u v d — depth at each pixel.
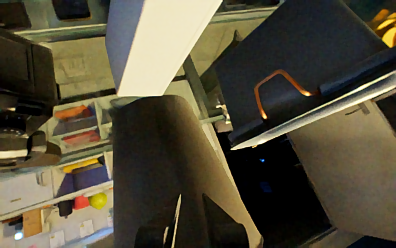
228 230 0.126
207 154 0.319
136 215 0.251
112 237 1.610
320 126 1.849
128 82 0.158
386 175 1.416
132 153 0.284
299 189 5.012
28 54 0.157
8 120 0.143
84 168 1.682
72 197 1.418
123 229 0.255
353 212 1.756
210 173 0.298
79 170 1.667
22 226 1.454
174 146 0.290
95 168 1.772
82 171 1.670
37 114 0.152
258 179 7.453
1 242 1.471
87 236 1.575
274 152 6.017
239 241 0.122
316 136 1.925
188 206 0.256
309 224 3.774
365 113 1.436
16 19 0.423
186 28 0.125
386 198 1.458
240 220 0.289
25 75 0.147
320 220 3.772
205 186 0.280
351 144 1.605
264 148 5.741
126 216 0.257
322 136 1.857
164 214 0.155
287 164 5.324
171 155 0.281
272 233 3.994
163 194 0.257
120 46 0.144
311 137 1.989
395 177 1.364
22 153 0.171
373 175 1.503
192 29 0.128
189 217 0.250
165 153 0.281
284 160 5.404
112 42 0.163
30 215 1.313
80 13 0.445
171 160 0.278
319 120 1.842
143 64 0.144
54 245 1.515
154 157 0.276
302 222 3.993
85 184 1.709
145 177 0.266
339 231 1.968
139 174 0.269
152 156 0.277
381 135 1.378
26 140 0.175
